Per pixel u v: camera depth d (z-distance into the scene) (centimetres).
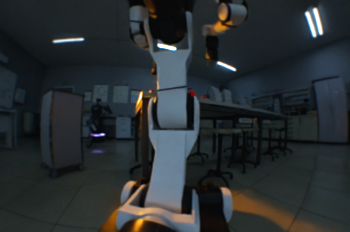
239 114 109.6
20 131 192.9
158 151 37.4
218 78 562.9
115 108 427.3
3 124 72.3
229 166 128.9
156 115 40.5
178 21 28.5
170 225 17.8
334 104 115.0
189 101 38.6
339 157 57.1
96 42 262.6
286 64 265.8
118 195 70.1
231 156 167.7
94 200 57.8
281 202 44.9
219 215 34.6
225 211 39.9
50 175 65.2
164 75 38.8
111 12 169.8
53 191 50.7
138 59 398.5
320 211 20.3
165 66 38.1
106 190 73.7
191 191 31.0
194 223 17.6
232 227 39.1
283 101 286.7
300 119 209.8
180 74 37.8
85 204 51.0
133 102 453.4
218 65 427.9
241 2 27.9
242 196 65.1
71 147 92.5
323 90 142.4
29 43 146.5
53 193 48.7
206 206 41.8
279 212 37.6
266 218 37.5
